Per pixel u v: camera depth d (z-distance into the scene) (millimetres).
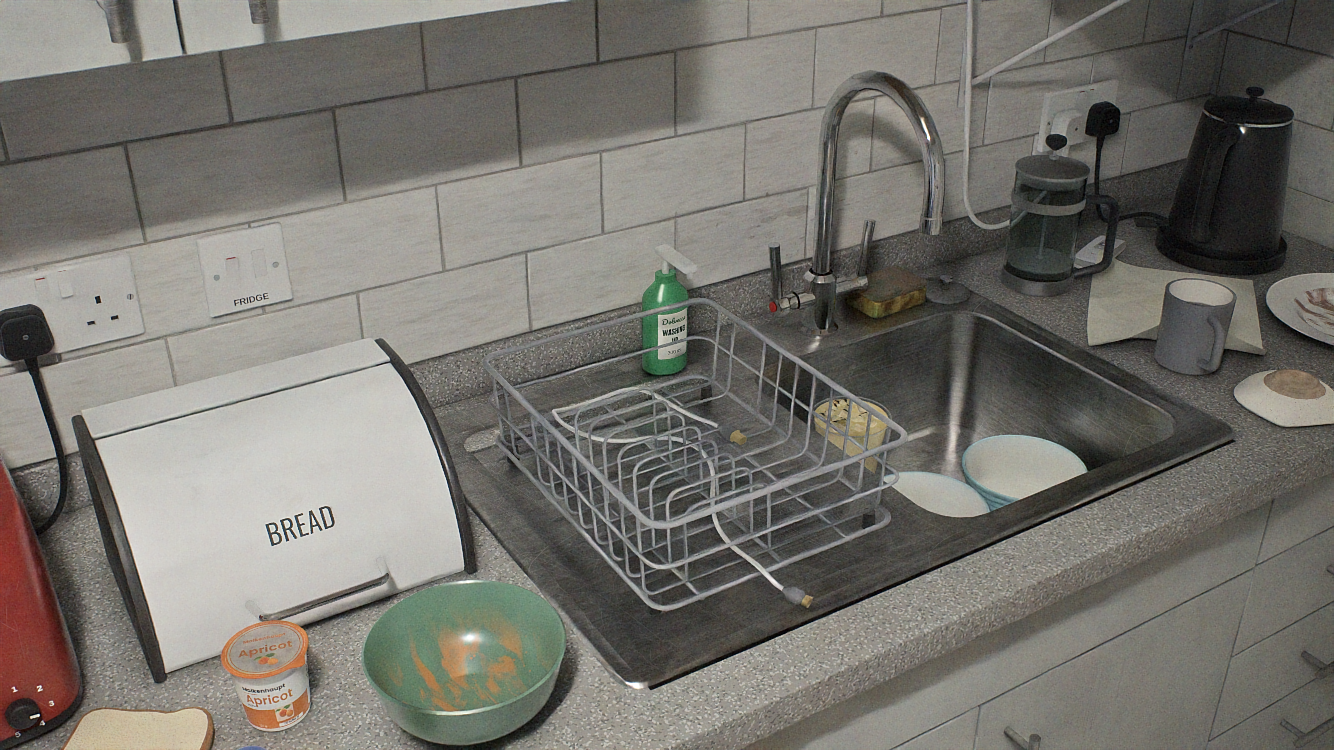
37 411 1276
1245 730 1724
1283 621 1645
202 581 1107
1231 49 1987
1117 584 1384
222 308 1324
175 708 1079
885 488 1359
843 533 1261
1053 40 1597
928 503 1566
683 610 1195
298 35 950
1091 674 1436
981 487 1535
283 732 1054
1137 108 1964
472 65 1368
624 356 1474
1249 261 1819
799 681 1105
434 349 1488
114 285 1257
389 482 1189
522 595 1104
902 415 1752
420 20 994
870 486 1362
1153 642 1482
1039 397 1661
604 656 1128
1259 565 1544
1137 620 1440
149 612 1098
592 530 1306
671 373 1574
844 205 1730
